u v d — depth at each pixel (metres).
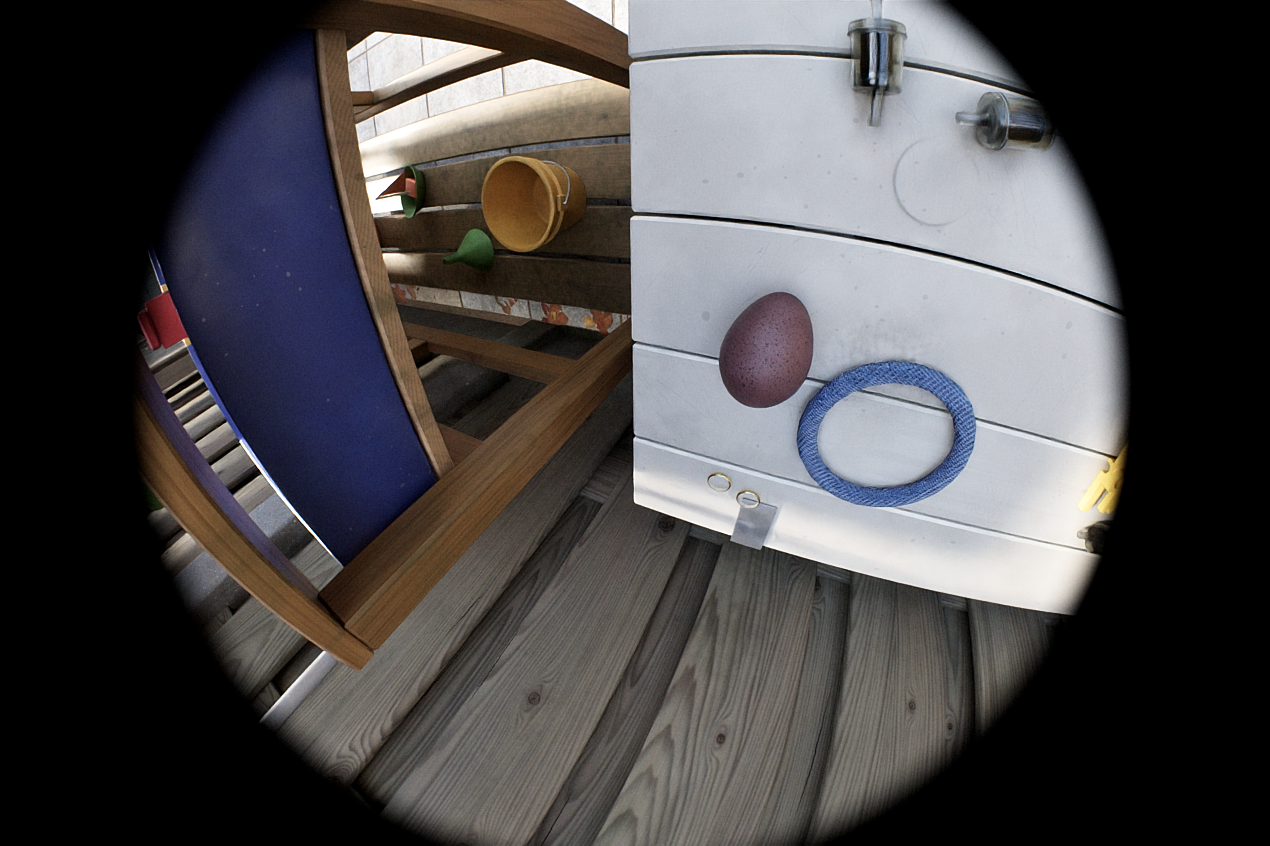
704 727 0.284
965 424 0.202
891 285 0.200
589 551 0.466
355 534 0.234
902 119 0.151
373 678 0.303
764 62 0.167
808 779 0.244
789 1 0.141
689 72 0.187
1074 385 0.161
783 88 0.171
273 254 0.151
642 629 0.377
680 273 0.261
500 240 0.587
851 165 0.178
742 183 0.211
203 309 0.122
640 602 0.405
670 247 0.254
